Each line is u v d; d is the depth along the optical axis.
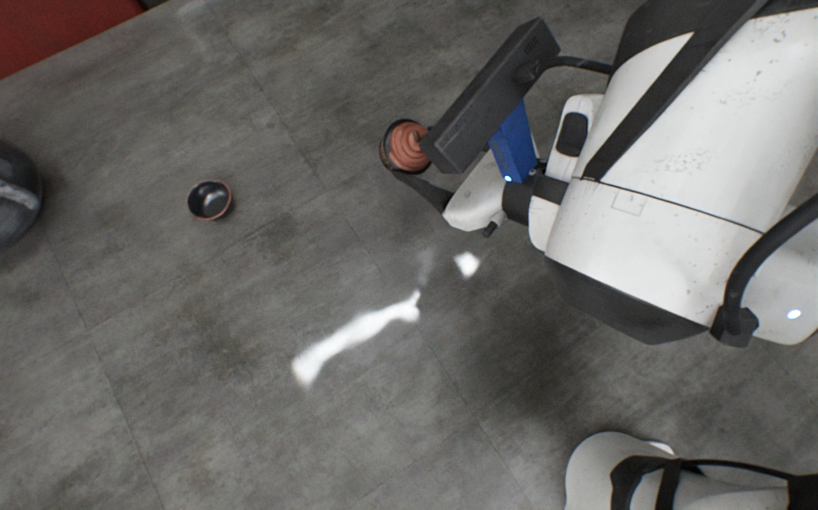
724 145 0.170
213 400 0.606
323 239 0.674
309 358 0.622
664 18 0.184
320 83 0.757
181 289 0.651
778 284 0.200
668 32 0.182
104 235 0.676
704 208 0.175
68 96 0.749
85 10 0.819
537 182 0.314
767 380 0.614
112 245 0.671
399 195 0.696
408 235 0.676
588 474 0.539
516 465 0.582
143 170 0.708
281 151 0.719
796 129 0.167
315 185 0.701
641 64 0.192
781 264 0.196
